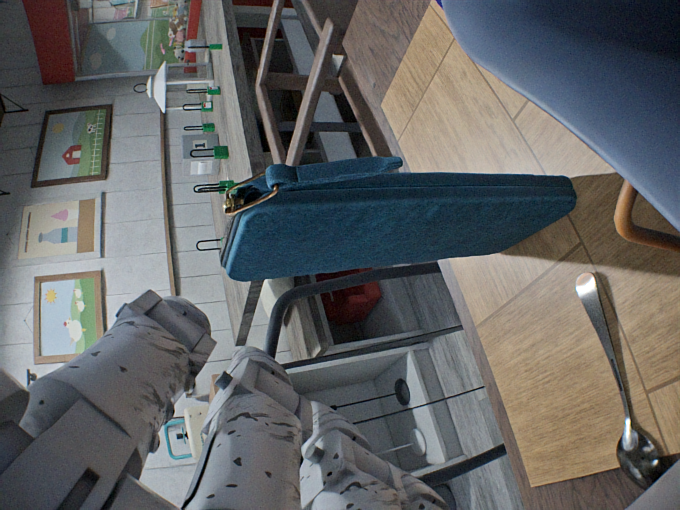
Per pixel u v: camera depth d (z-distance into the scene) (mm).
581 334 245
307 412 74
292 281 1753
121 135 2396
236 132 1217
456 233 233
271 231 181
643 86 84
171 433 1712
